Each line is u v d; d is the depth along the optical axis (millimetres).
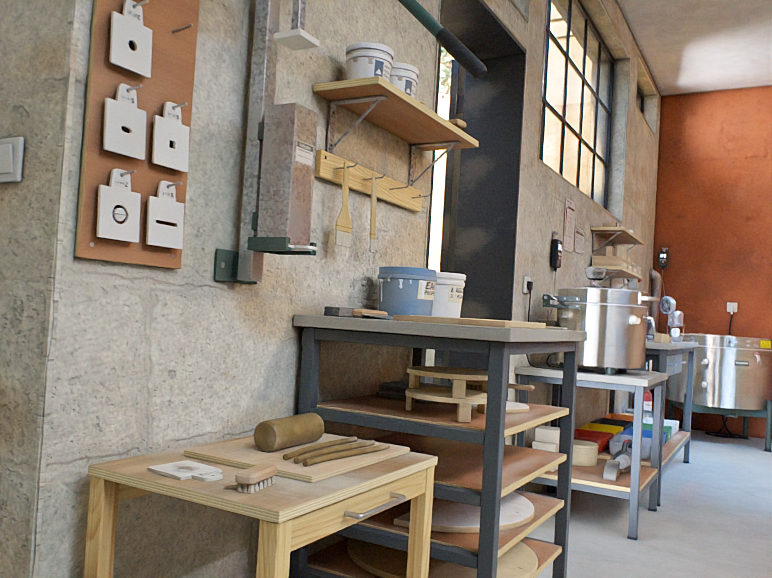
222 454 1300
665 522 3325
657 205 6864
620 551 2851
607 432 4148
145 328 1360
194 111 1450
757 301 6388
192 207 1455
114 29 1228
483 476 1515
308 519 1072
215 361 1529
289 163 1466
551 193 3735
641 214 6189
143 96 1313
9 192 1257
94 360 1259
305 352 1767
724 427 6463
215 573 1561
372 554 1822
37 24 1248
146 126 1321
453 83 3466
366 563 1754
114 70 1254
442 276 2131
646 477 3284
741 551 2949
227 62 1530
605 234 4687
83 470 1251
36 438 1176
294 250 1530
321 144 1855
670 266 6770
